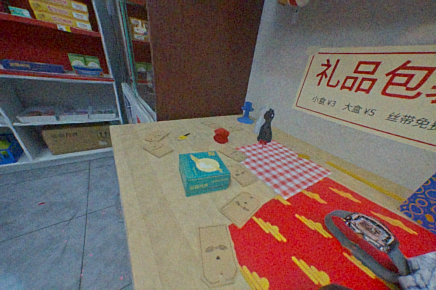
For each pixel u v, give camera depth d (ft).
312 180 1.275
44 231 3.437
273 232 0.834
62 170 5.026
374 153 1.485
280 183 1.194
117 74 5.820
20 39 4.449
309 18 1.724
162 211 0.867
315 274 0.689
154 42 1.672
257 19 2.167
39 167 5.030
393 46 1.285
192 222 0.831
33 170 4.909
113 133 1.575
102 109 5.954
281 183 1.195
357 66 1.464
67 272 2.887
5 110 4.153
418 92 1.227
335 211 0.850
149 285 0.592
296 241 0.806
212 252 0.703
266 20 2.140
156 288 0.586
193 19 1.765
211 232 0.783
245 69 2.438
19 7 4.231
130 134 1.599
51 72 4.447
